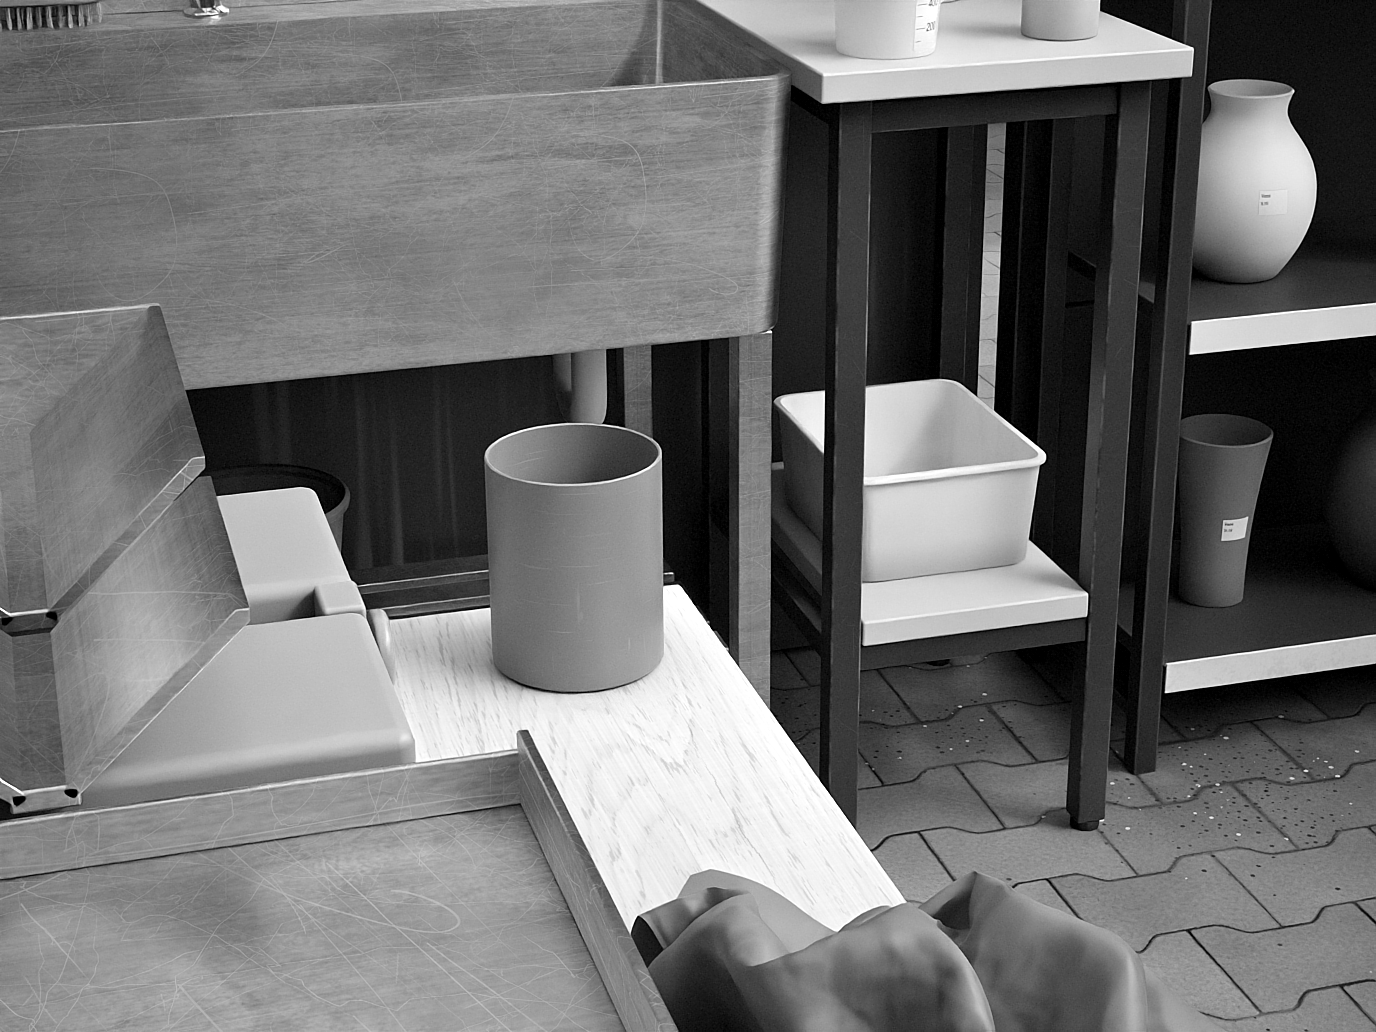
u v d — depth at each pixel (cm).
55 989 64.2
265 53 263.6
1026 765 294.0
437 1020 62.7
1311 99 309.1
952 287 300.7
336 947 66.0
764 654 257.2
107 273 221.8
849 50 241.4
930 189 302.9
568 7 271.2
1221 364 319.3
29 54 256.8
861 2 238.2
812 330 305.2
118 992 64.1
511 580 107.6
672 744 103.9
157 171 219.4
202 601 71.3
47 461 92.6
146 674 70.7
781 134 235.8
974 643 266.1
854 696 263.5
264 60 263.8
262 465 265.8
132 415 88.5
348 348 231.1
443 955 65.6
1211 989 248.5
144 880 69.4
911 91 237.3
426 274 230.4
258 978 64.6
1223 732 301.7
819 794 99.7
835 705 263.2
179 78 261.9
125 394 91.0
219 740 72.6
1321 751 296.8
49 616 81.1
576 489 104.8
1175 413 275.1
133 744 72.5
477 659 112.0
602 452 112.3
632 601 107.8
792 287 302.4
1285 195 279.0
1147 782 289.8
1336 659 293.2
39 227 218.4
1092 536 265.3
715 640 113.7
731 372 247.4
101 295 222.4
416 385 293.1
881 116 241.1
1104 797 277.7
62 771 70.3
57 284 220.9
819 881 93.2
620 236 234.4
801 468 283.3
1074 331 311.4
